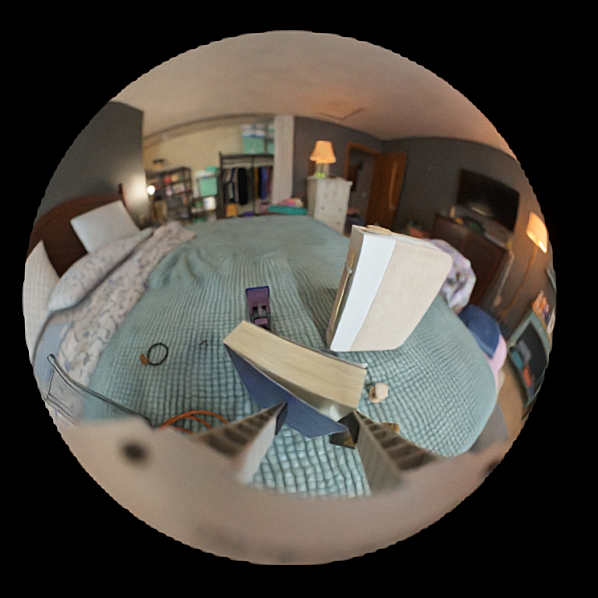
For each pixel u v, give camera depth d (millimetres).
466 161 810
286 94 1060
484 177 637
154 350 282
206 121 1563
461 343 303
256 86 833
